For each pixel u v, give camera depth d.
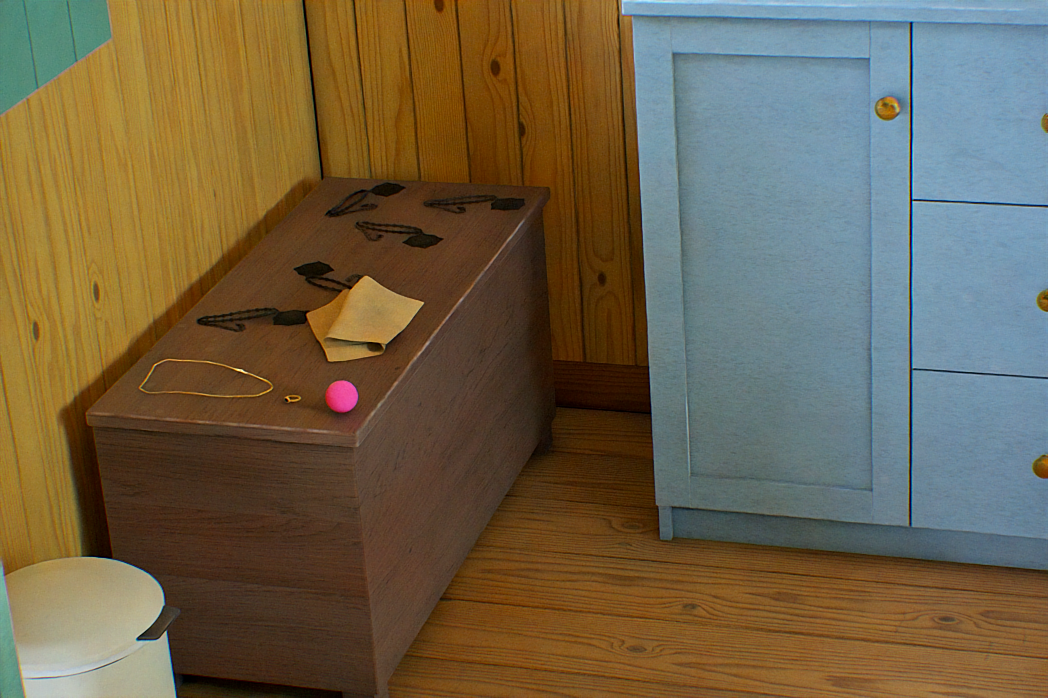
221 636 3.347
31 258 3.194
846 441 3.575
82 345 3.349
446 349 3.491
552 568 3.698
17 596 2.944
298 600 3.282
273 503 3.226
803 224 3.449
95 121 3.348
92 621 2.894
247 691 3.436
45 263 3.232
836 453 3.589
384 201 3.890
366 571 3.231
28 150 3.168
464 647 3.505
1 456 3.151
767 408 3.591
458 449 3.574
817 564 3.657
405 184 3.955
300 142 4.056
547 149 4.011
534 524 3.829
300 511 3.218
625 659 3.447
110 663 2.880
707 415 3.626
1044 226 3.336
